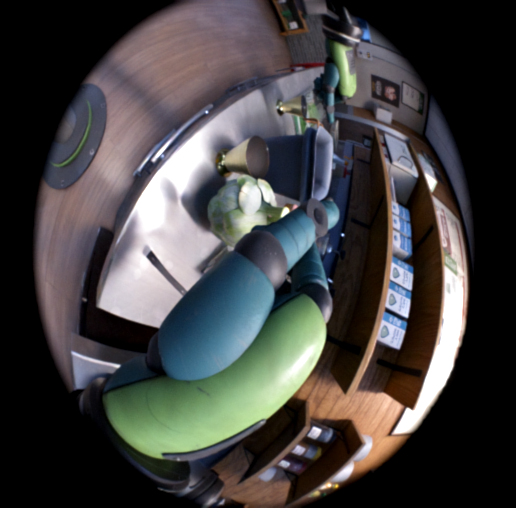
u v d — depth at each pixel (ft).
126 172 1.727
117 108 0.943
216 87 2.476
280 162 0.690
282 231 0.169
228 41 1.722
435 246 0.703
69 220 0.786
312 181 0.576
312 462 0.651
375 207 1.793
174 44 0.913
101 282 0.307
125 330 0.635
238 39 1.840
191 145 0.498
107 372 0.277
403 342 0.972
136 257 0.436
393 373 0.854
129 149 1.596
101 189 1.347
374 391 0.934
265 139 0.688
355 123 3.931
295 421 1.060
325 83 0.391
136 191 1.091
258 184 0.499
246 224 0.483
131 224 0.388
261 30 1.961
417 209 1.306
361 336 1.030
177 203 0.544
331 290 1.570
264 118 0.801
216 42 1.547
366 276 1.586
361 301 1.467
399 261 1.075
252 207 0.475
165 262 0.569
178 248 0.614
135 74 0.799
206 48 1.525
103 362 0.272
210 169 0.629
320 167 1.024
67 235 0.780
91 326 0.343
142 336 0.759
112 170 1.441
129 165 1.731
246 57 2.488
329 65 0.290
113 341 0.455
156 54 0.816
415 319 0.879
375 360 1.174
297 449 0.736
